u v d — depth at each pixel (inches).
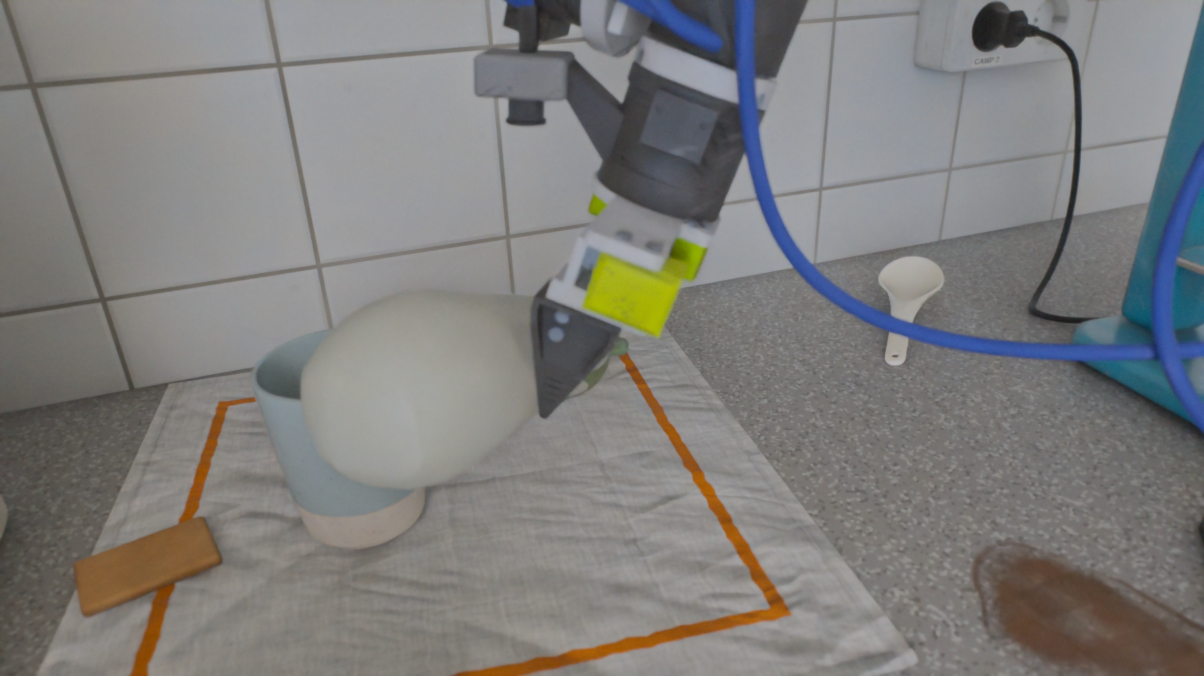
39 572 16.05
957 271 28.08
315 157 21.90
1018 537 15.88
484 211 24.16
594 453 18.98
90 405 21.98
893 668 13.15
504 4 22.01
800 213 28.10
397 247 23.68
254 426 20.62
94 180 20.30
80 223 20.58
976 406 20.23
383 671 13.50
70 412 21.68
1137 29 30.05
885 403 20.53
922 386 21.21
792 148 26.95
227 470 18.91
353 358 11.15
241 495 18.02
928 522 16.39
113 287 21.45
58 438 20.52
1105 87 30.64
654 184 12.52
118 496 18.15
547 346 12.42
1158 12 30.07
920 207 29.85
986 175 30.34
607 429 19.86
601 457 18.82
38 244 20.44
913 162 28.91
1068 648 13.38
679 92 11.92
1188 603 14.18
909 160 28.82
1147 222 20.97
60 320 21.32
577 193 24.95
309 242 22.75
